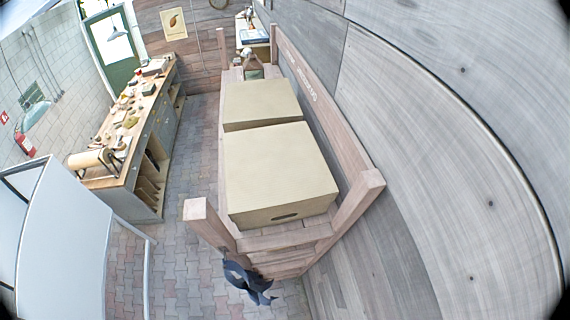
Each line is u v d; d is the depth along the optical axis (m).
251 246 0.566
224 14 2.795
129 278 1.609
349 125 0.497
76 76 2.406
